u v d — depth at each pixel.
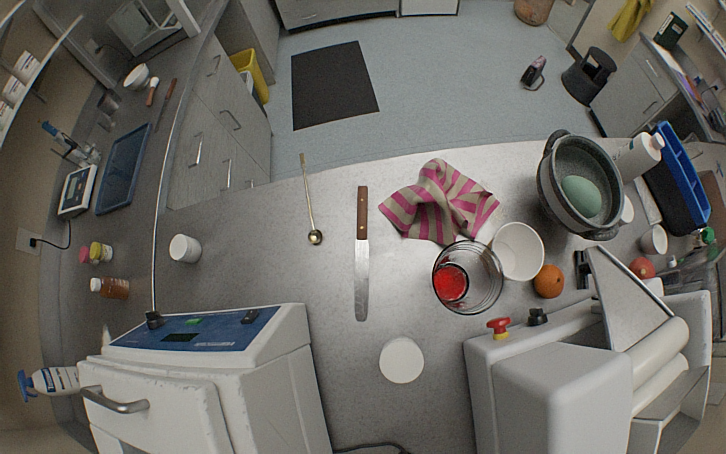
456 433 0.348
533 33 1.818
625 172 0.395
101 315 0.438
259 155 1.278
